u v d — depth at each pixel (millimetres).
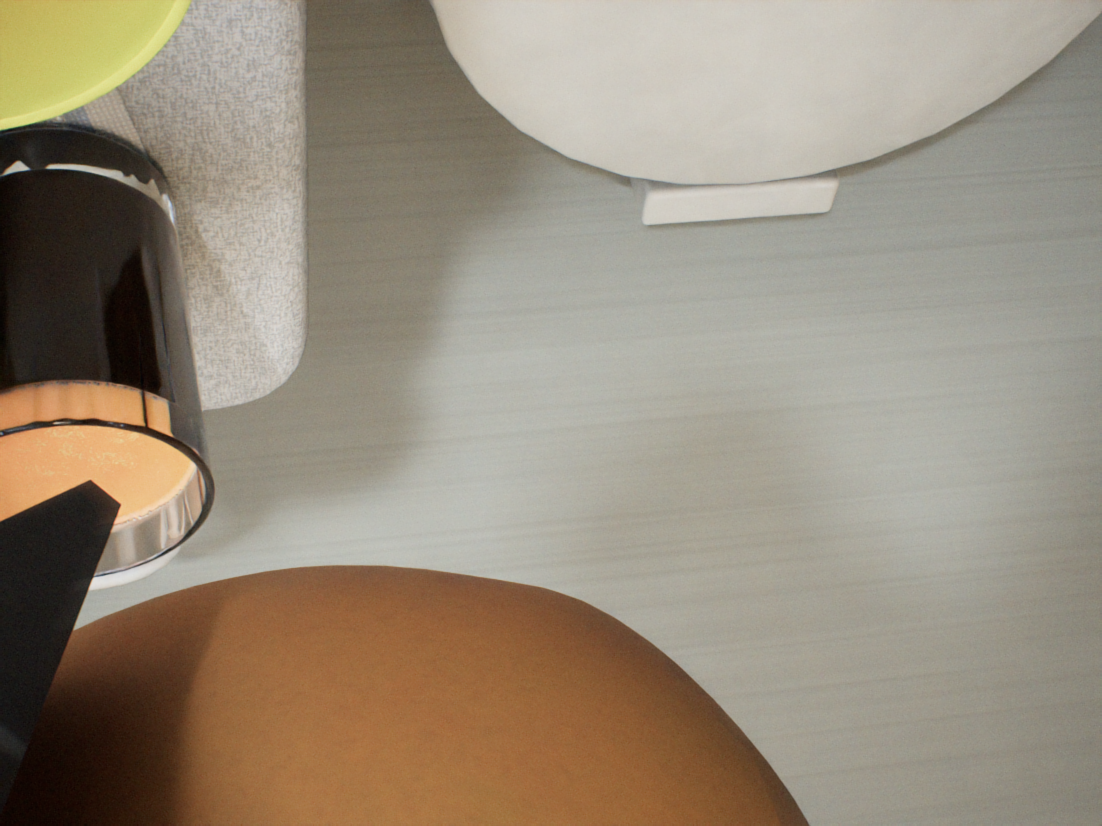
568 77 872
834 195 982
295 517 920
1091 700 901
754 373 994
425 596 81
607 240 1036
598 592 911
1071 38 918
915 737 882
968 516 954
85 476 482
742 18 852
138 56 312
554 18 839
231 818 68
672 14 843
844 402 988
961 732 886
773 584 922
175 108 501
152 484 490
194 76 493
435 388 971
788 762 869
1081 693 903
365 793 69
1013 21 889
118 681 75
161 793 69
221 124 508
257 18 480
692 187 962
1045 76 1139
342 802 68
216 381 598
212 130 509
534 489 941
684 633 903
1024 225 1069
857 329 1016
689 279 1026
